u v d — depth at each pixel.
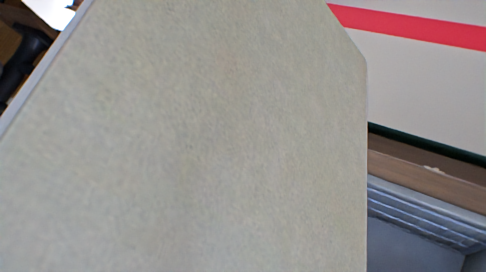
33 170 0.069
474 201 0.730
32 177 0.068
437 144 0.739
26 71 1.652
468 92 0.464
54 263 0.067
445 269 1.061
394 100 0.564
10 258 0.062
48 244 0.067
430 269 1.072
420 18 0.389
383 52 0.470
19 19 1.647
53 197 0.070
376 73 0.520
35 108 0.072
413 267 1.087
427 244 1.099
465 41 0.389
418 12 0.383
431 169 0.693
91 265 0.072
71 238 0.071
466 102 0.485
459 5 0.352
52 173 0.071
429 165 0.696
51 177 0.071
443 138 0.600
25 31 1.678
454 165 0.683
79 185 0.074
